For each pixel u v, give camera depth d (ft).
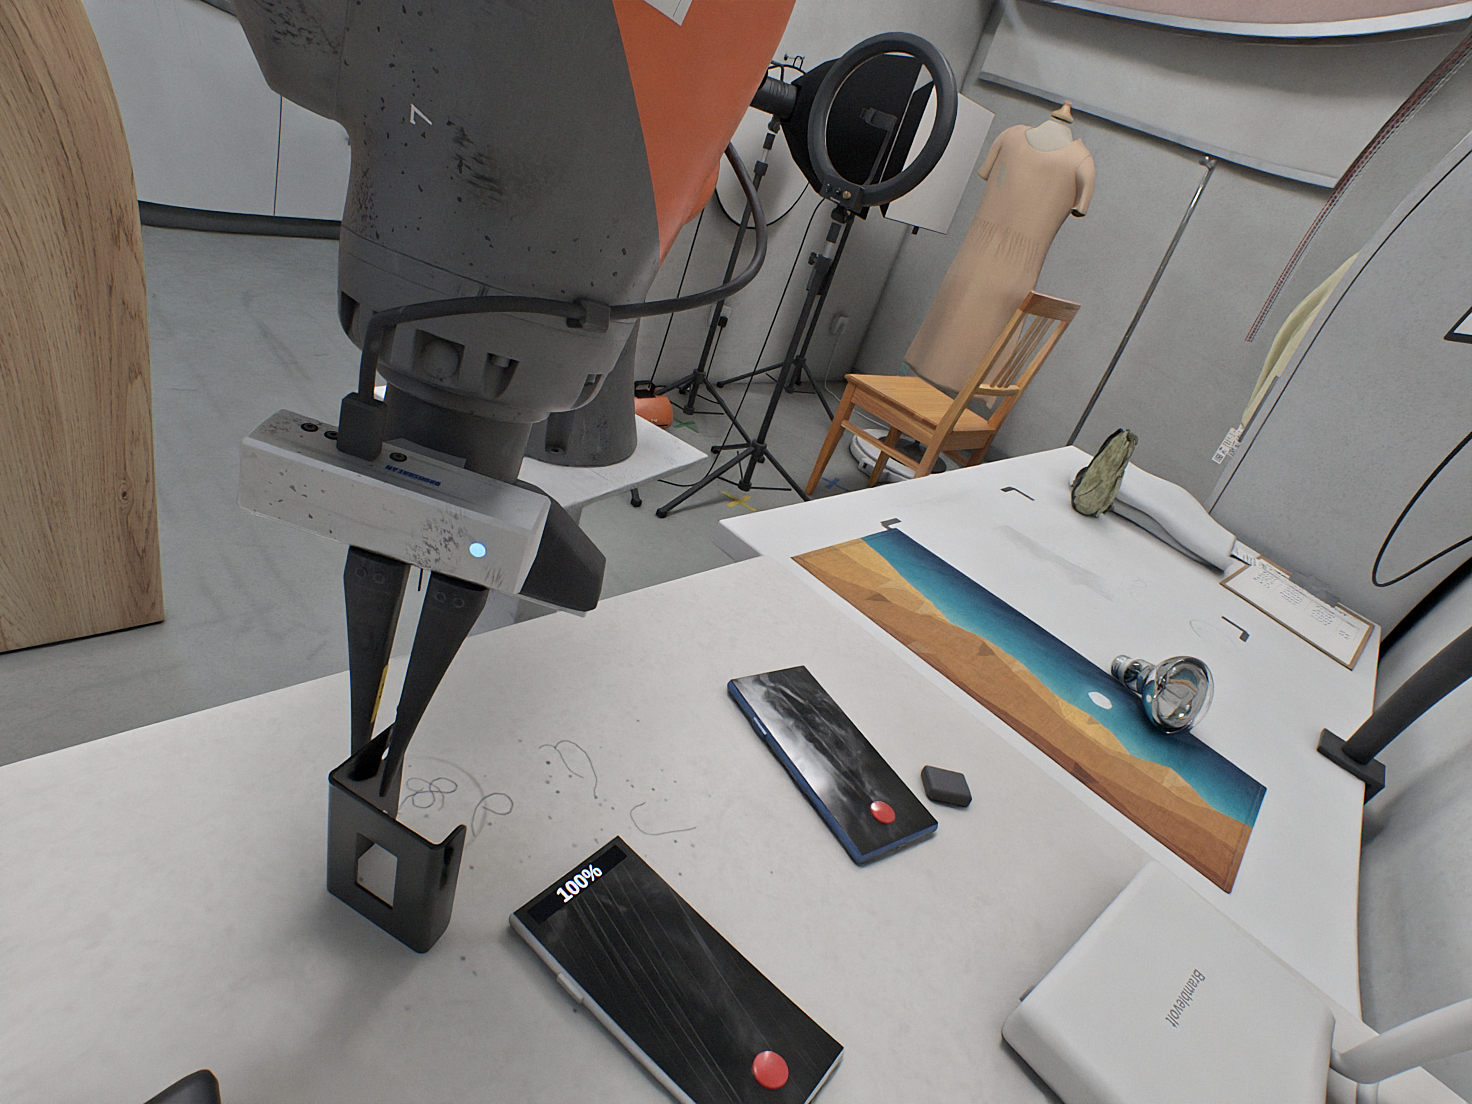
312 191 11.158
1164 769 2.315
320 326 8.960
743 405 11.306
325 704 1.428
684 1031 1.104
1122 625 3.110
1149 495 4.660
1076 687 2.565
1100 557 3.686
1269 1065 1.264
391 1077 0.953
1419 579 4.271
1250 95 9.330
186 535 5.274
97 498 3.917
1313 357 4.427
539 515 0.802
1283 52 9.106
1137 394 11.058
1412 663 3.839
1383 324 4.191
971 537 3.382
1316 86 8.963
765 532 2.802
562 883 1.243
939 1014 1.286
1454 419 4.085
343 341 8.804
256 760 1.277
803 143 8.130
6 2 3.024
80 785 1.137
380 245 0.744
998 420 8.617
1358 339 4.269
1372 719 2.663
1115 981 1.309
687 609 2.059
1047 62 10.852
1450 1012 1.270
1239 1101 1.190
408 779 1.354
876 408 8.499
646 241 0.816
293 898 1.105
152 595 4.409
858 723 1.885
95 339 3.551
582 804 1.429
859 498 3.354
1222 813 2.211
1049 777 1.944
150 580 4.354
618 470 3.342
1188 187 10.085
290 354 8.115
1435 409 4.119
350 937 1.088
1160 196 10.347
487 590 1.028
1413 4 8.164
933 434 8.114
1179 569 3.922
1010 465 4.492
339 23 0.629
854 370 14.120
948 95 6.273
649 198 0.777
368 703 1.060
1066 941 1.505
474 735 1.484
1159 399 10.868
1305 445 4.536
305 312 9.172
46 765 1.150
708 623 2.036
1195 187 10.027
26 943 0.977
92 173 3.268
